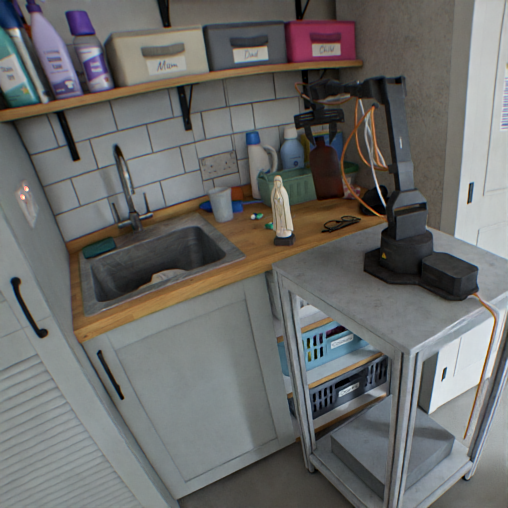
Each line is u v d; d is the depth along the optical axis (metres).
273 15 1.142
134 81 0.892
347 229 1.202
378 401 1.716
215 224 1.309
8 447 0.822
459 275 0.824
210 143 1.324
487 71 0.917
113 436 0.988
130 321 0.960
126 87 0.887
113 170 1.193
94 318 0.919
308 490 1.573
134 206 1.312
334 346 1.548
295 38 1.032
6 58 0.746
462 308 0.827
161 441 1.277
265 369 1.343
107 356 0.997
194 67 0.951
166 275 1.226
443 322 0.793
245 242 1.172
